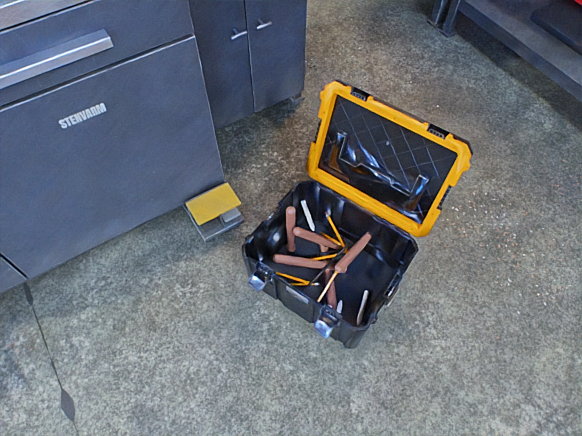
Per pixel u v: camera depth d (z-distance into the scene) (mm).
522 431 1290
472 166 1781
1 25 862
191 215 1608
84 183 1269
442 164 1235
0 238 1250
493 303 1489
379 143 1313
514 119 1908
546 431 1290
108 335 1438
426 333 1438
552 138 1854
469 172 1766
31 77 968
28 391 1351
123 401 1336
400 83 2022
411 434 1288
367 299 1490
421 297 1501
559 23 1867
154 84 1152
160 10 1014
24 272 1403
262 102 1829
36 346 1421
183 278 1539
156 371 1380
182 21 1064
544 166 1780
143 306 1488
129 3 965
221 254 1585
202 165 1487
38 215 1264
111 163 1269
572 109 1938
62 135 1116
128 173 1333
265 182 1744
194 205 1538
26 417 1314
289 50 1698
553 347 1413
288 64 1750
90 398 1341
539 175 1757
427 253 1584
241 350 1413
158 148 1324
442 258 1574
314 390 1351
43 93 1012
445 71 2061
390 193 1359
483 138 1855
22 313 1476
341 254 1576
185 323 1458
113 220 1450
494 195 1709
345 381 1364
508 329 1444
